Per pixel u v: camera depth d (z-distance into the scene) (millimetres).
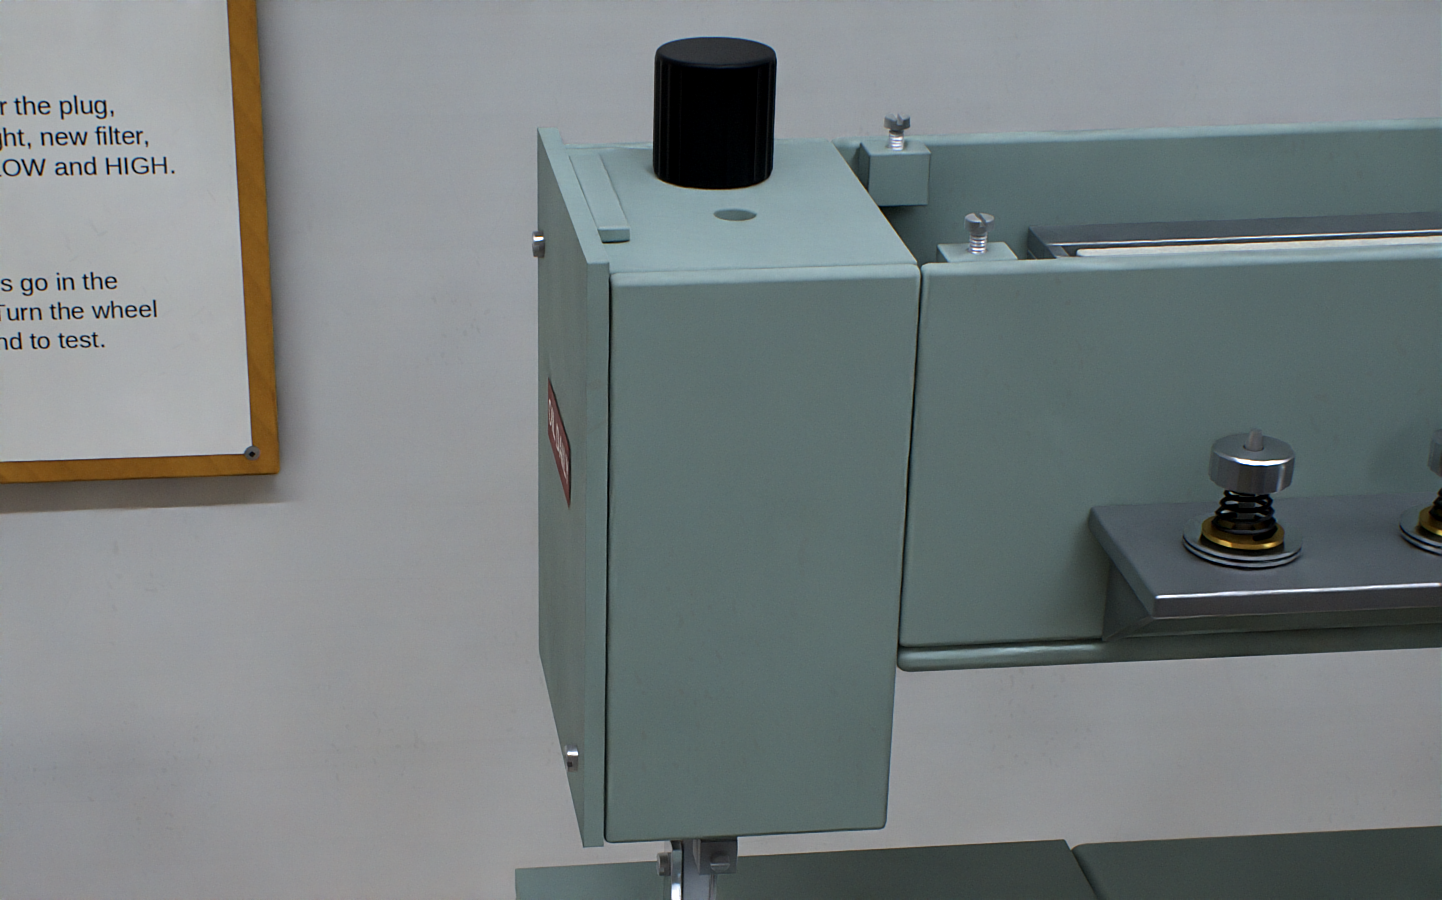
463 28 974
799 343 612
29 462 1015
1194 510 636
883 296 610
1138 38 1006
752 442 621
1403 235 714
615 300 603
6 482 1018
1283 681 1133
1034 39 1001
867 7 989
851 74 999
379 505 1050
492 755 1104
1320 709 1141
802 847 1140
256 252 990
